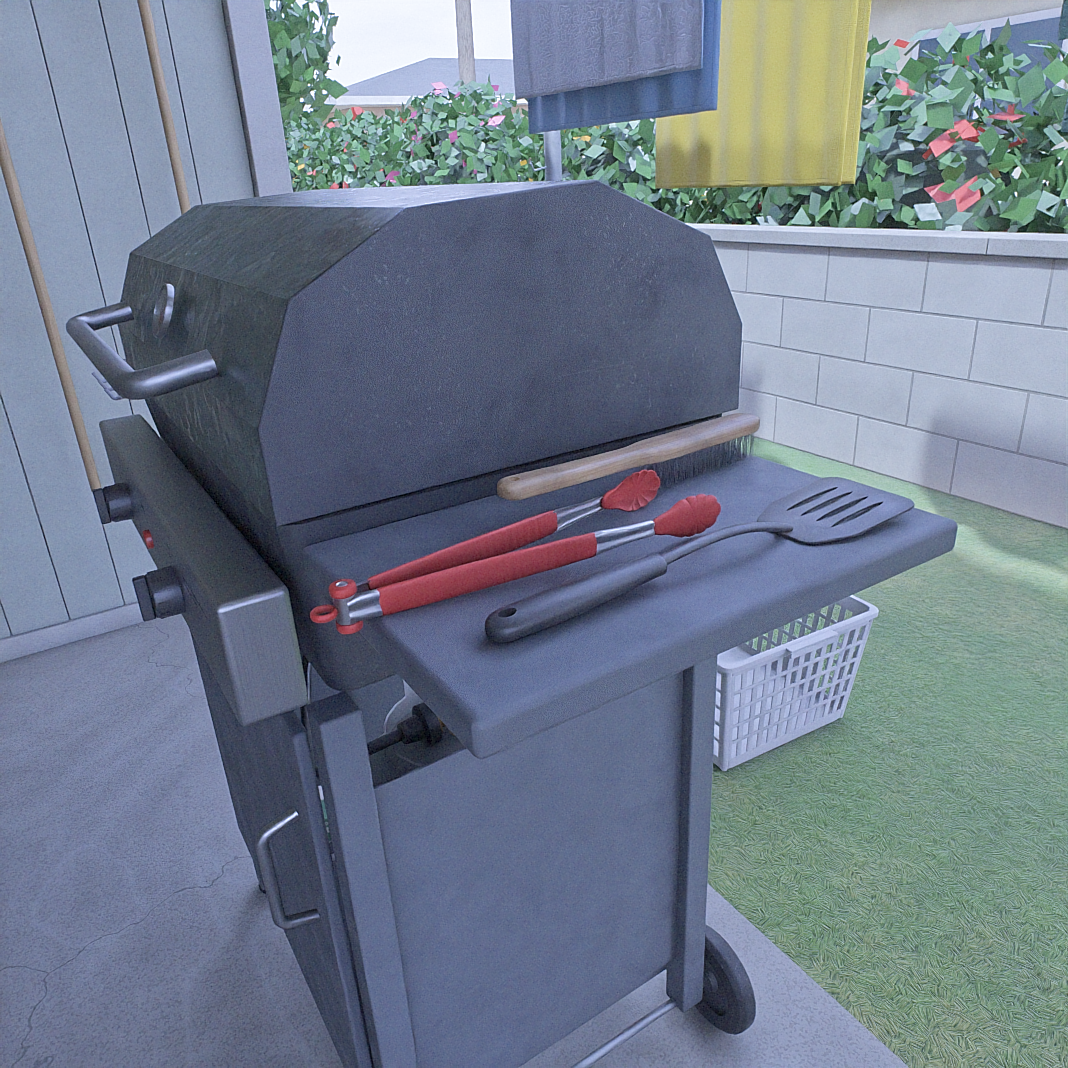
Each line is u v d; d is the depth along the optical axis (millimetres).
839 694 1722
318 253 582
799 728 1701
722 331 748
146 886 1439
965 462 2808
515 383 646
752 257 3358
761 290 3362
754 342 3464
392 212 565
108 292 2041
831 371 3174
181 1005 1226
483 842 816
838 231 3021
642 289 684
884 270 2881
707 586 505
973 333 2673
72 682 2056
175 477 843
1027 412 2592
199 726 1860
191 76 1995
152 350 857
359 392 579
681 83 2075
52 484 2105
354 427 585
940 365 2796
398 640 466
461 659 443
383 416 594
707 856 1013
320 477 583
